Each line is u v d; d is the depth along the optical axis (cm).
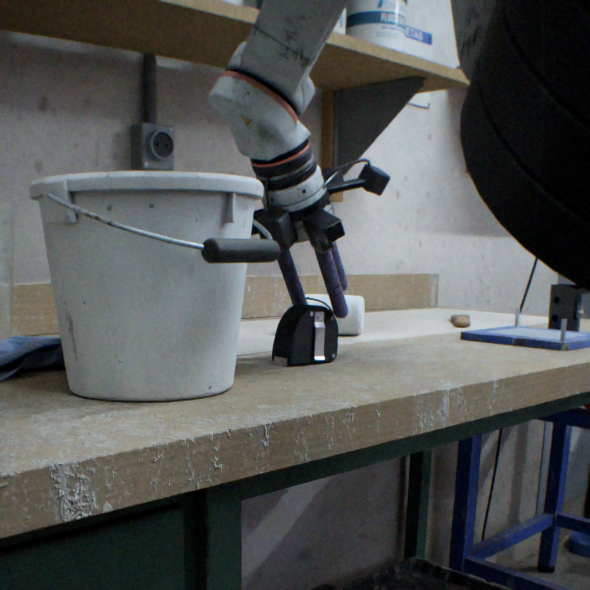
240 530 65.1
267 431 56.6
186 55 119.9
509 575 186.8
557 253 18.2
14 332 112.4
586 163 15.9
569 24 14.3
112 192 57.2
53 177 58.5
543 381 83.7
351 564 184.8
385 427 66.0
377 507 187.2
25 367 78.2
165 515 59.3
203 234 59.9
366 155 160.7
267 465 57.3
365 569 189.0
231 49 116.4
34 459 46.2
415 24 163.1
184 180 56.9
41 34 105.6
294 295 86.0
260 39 61.7
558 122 15.8
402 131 166.9
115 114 120.2
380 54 120.3
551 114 15.9
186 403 63.2
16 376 77.1
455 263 189.6
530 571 236.2
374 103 141.8
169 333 61.5
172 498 59.7
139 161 121.8
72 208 57.0
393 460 187.8
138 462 49.4
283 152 72.2
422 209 176.8
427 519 203.3
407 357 91.5
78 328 62.8
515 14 16.0
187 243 57.2
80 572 55.1
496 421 90.9
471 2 20.0
